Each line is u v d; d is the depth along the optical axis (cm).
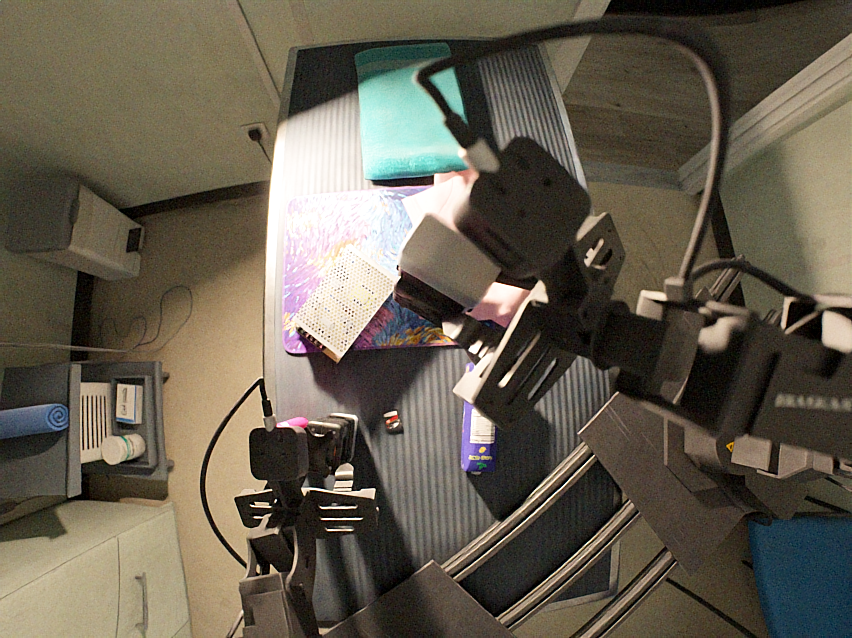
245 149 114.5
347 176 60.1
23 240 95.2
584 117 155.9
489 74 64.2
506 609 49.8
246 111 95.4
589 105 157.2
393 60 61.5
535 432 54.7
